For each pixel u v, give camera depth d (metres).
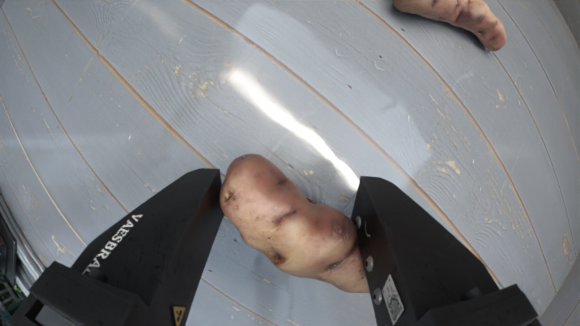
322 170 0.170
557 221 0.189
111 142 0.162
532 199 0.182
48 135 0.158
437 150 0.171
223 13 0.157
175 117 0.163
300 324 0.182
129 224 0.064
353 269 0.092
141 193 0.167
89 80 0.156
